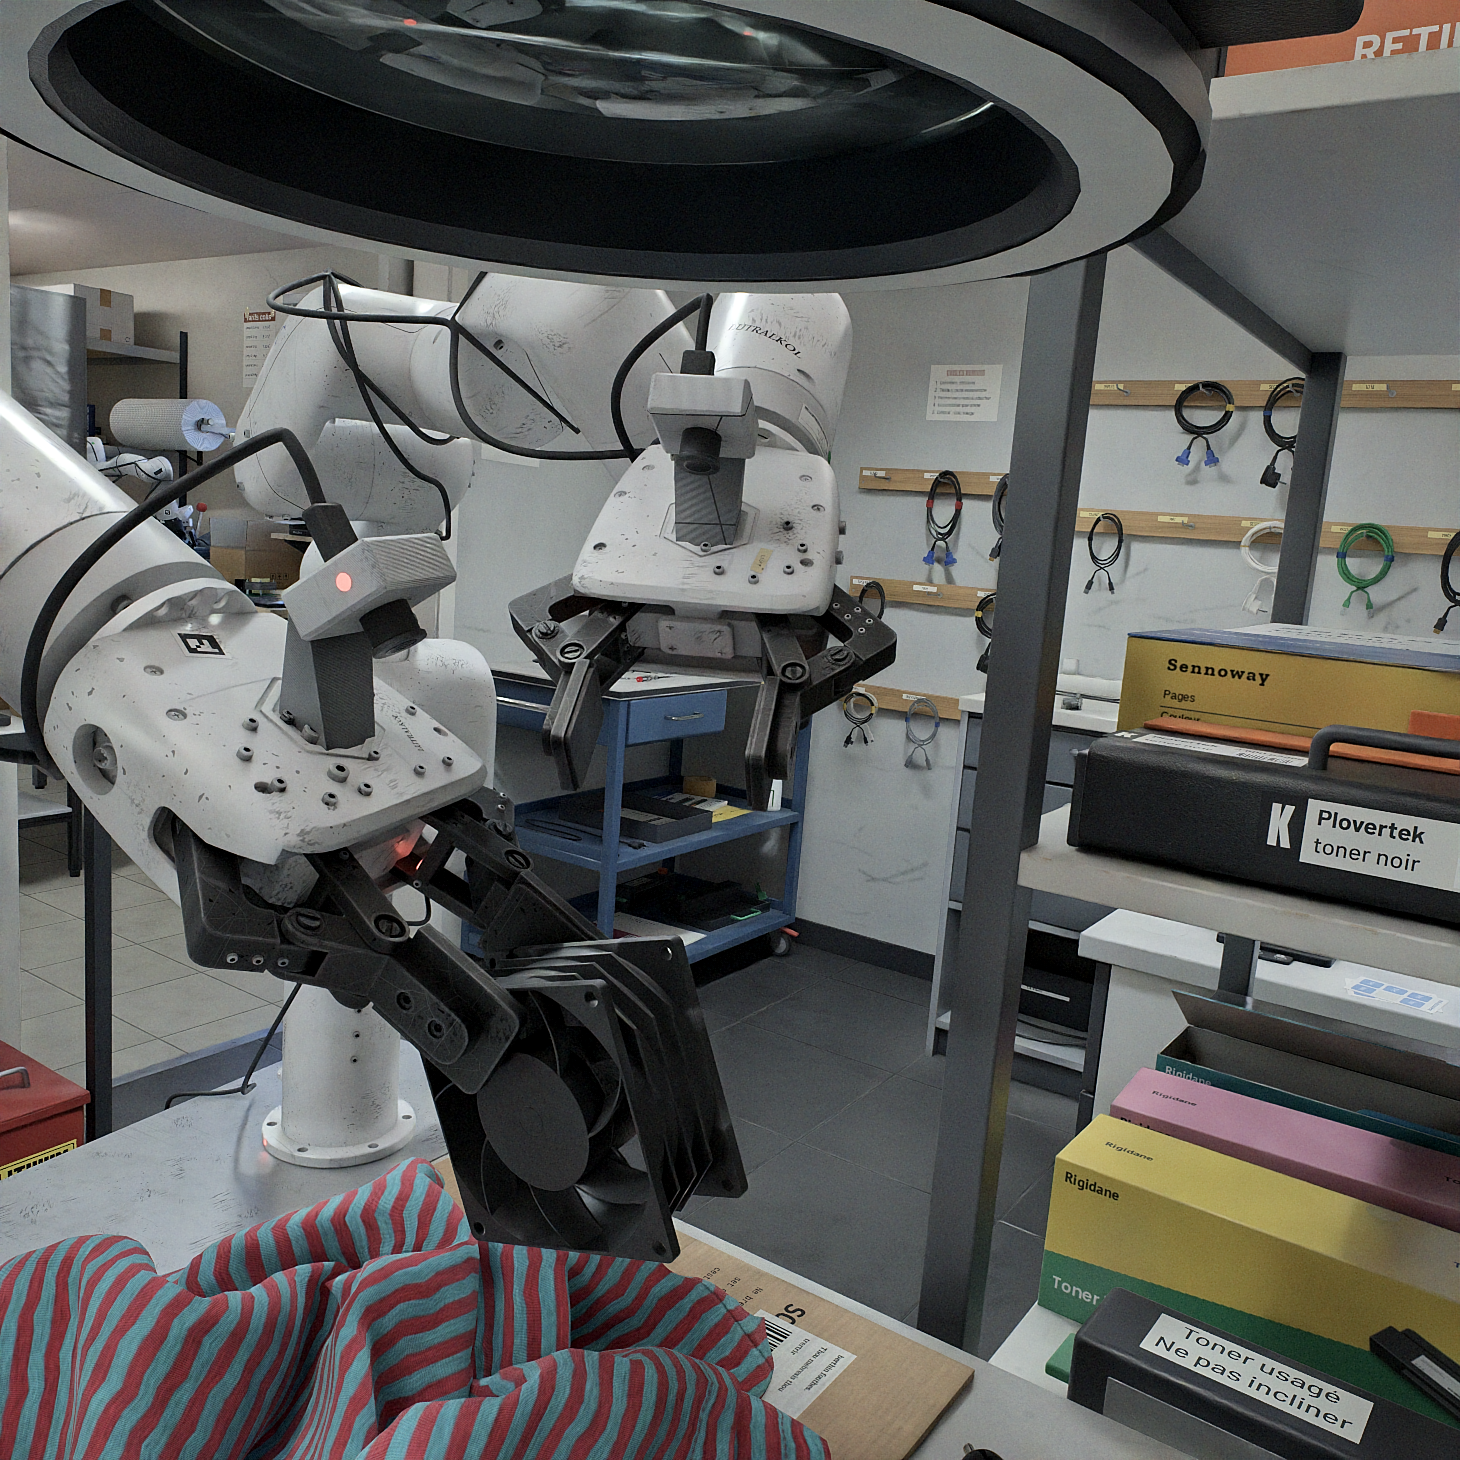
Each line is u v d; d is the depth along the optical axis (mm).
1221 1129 803
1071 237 186
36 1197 943
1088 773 558
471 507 3152
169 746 348
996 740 563
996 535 3413
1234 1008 903
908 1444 493
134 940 3484
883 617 3630
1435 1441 572
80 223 4772
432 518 959
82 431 3775
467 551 3163
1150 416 3154
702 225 236
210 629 396
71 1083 2055
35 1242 887
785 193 230
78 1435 401
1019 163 186
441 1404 404
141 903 3794
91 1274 440
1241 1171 749
